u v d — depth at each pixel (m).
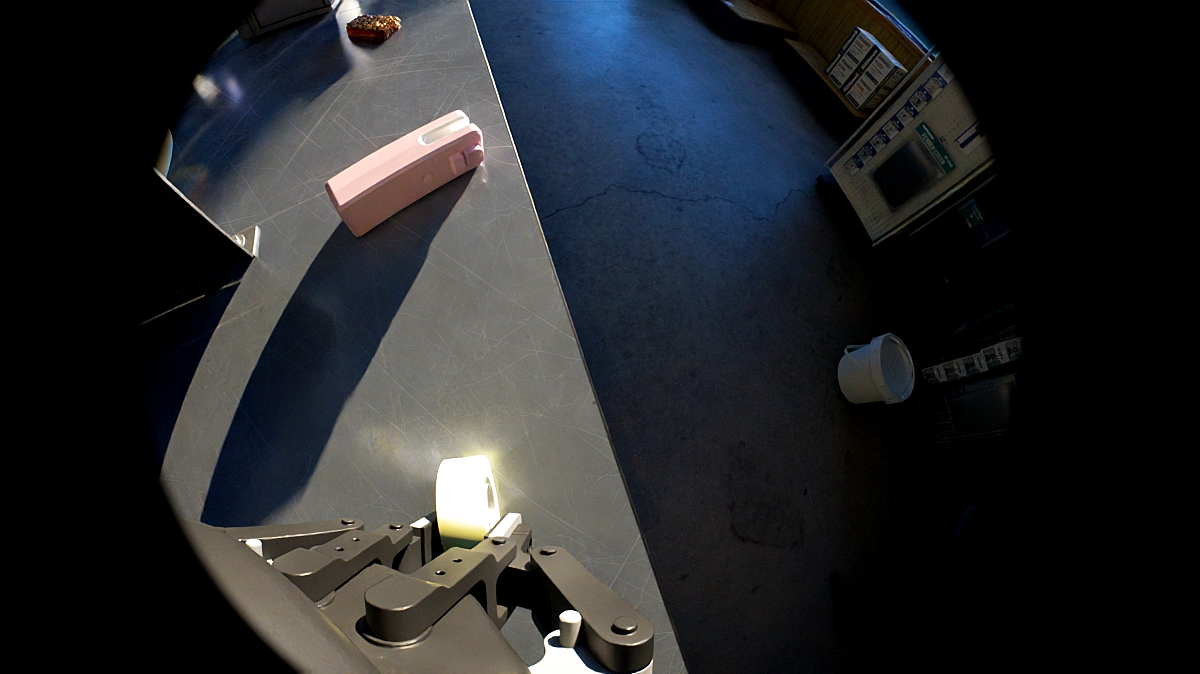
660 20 2.246
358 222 0.195
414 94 0.260
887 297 1.603
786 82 2.232
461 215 0.224
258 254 0.192
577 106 1.677
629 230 1.444
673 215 1.509
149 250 0.125
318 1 0.283
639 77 1.863
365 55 0.276
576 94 1.714
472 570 0.071
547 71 1.762
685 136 1.719
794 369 1.345
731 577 1.028
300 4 0.274
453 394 0.186
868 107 1.870
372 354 0.185
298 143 0.228
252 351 0.171
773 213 1.630
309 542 0.080
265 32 0.283
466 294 0.206
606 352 1.253
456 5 0.327
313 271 0.195
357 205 0.184
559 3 2.134
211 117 0.228
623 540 0.172
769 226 1.592
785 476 1.184
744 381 1.293
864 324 1.501
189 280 0.168
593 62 1.856
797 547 1.088
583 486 0.179
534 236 0.226
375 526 0.154
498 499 0.171
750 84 2.083
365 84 0.260
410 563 0.099
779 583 1.031
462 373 0.190
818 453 1.233
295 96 0.247
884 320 1.540
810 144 1.950
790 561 1.066
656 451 1.159
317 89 0.253
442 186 0.230
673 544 1.053
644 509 1.085
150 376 0.146
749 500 1.136
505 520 0.130
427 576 0.064
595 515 0.175
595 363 1.234
